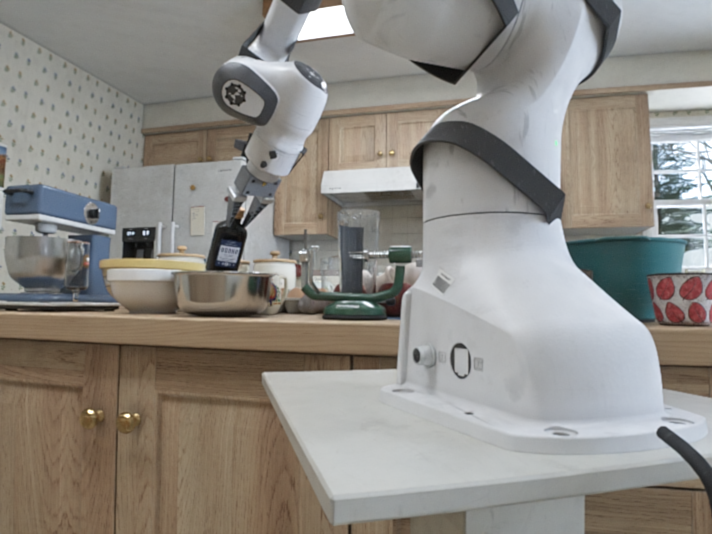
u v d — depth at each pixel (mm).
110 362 811
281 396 387
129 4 2307
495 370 293
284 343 709
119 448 794
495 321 297
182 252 1680
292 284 1584
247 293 808
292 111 785
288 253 3490
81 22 2455
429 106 2989
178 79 3127
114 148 3260
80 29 2521
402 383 388
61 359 838
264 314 988
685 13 2298
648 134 2697
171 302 931
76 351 831
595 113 2783
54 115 2783
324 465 225
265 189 902
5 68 2475
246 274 804
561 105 381
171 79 3126
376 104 3087
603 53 413
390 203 3362
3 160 2468
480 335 308
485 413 294
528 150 357
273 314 1004
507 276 322
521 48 391
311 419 313
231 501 738
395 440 268
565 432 257
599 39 405
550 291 306
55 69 2785
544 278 317
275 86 773
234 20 2453
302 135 821
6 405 864
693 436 262
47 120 2736
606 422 265
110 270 910
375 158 3091
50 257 1381
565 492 216
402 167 2949
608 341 279
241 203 908
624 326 290
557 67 373
